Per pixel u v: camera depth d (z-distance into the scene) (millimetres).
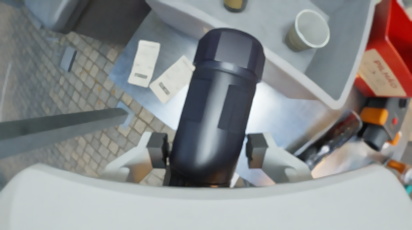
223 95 86
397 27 185
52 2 365
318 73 291
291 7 351
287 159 77
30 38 1426
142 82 395
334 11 308
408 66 199
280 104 374
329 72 249
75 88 1356
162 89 395
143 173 90
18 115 1520
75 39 1328
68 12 410
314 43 309
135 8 756
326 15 340
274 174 86
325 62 280
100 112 990
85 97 1343
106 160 1360
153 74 399
